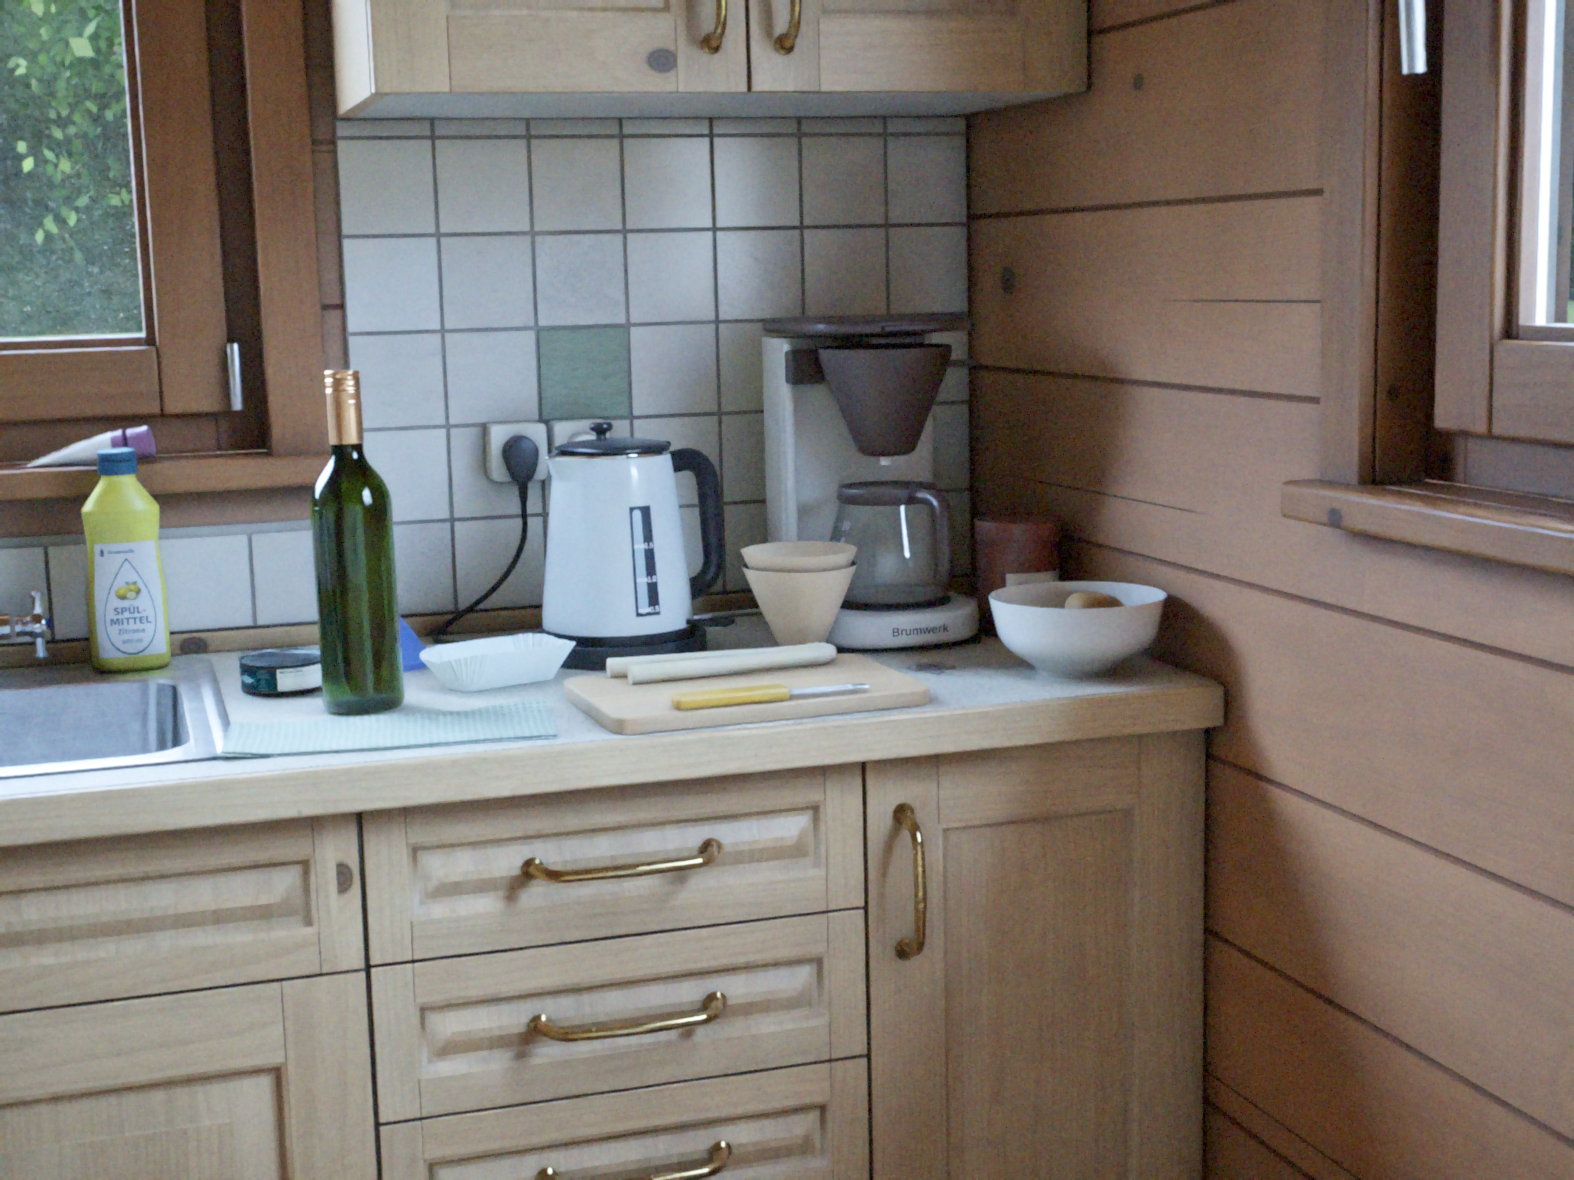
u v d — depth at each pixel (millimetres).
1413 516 1598
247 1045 1788
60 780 1720
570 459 2127
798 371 2245
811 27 2066
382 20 1943
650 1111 1907
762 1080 1936
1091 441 2225
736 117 2390
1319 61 1765
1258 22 1852
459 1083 1849
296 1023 1798
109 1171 1769
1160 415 2075
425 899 1824
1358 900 1800
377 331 2301
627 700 1900
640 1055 1896
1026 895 1992
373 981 1813
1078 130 2202
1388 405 1724
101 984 1744
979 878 1976
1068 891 2005
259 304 2284
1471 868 1647
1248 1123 2009
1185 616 2056
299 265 2259
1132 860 2024
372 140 2270
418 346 2316
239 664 2057
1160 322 2062
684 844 1883
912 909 1957
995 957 1992
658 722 1837
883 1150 1983
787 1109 1950
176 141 2245
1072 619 1973
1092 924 2018
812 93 2096
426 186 2294
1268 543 1899
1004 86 2135
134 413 2272
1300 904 1890
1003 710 1918
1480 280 1626
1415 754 1705
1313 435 1815
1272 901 1937
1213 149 1941
